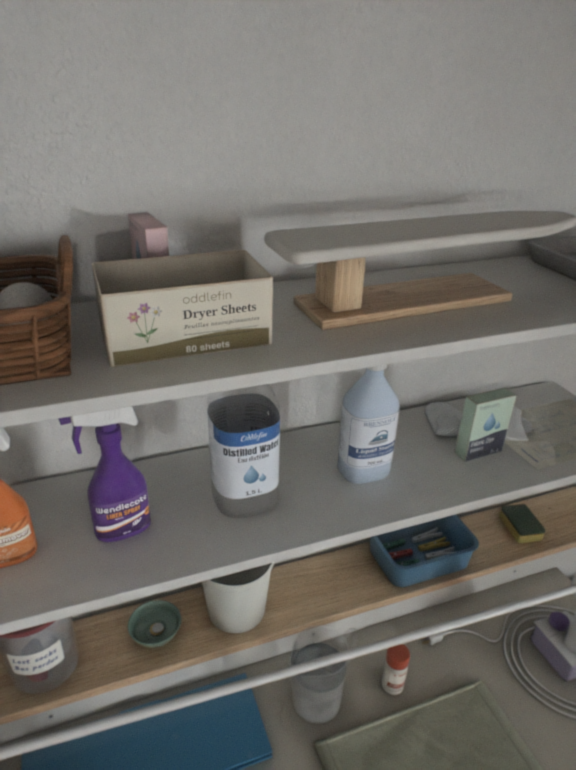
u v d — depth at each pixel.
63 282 0.639
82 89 0.732
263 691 1.107
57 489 0.944
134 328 0.665
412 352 0.746
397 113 0.890
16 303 0.685
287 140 0.851
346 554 1.305
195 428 1.037
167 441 1.029
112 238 0.831
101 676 1.040
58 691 1.015
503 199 1.033
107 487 0.802
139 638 1.095
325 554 1.304
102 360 0.695
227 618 1.094
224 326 0.704
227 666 1.136
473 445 1.021
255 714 1.051
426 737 1.035
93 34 0.709
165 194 0.828
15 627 0.734
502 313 0.850
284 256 0.727
